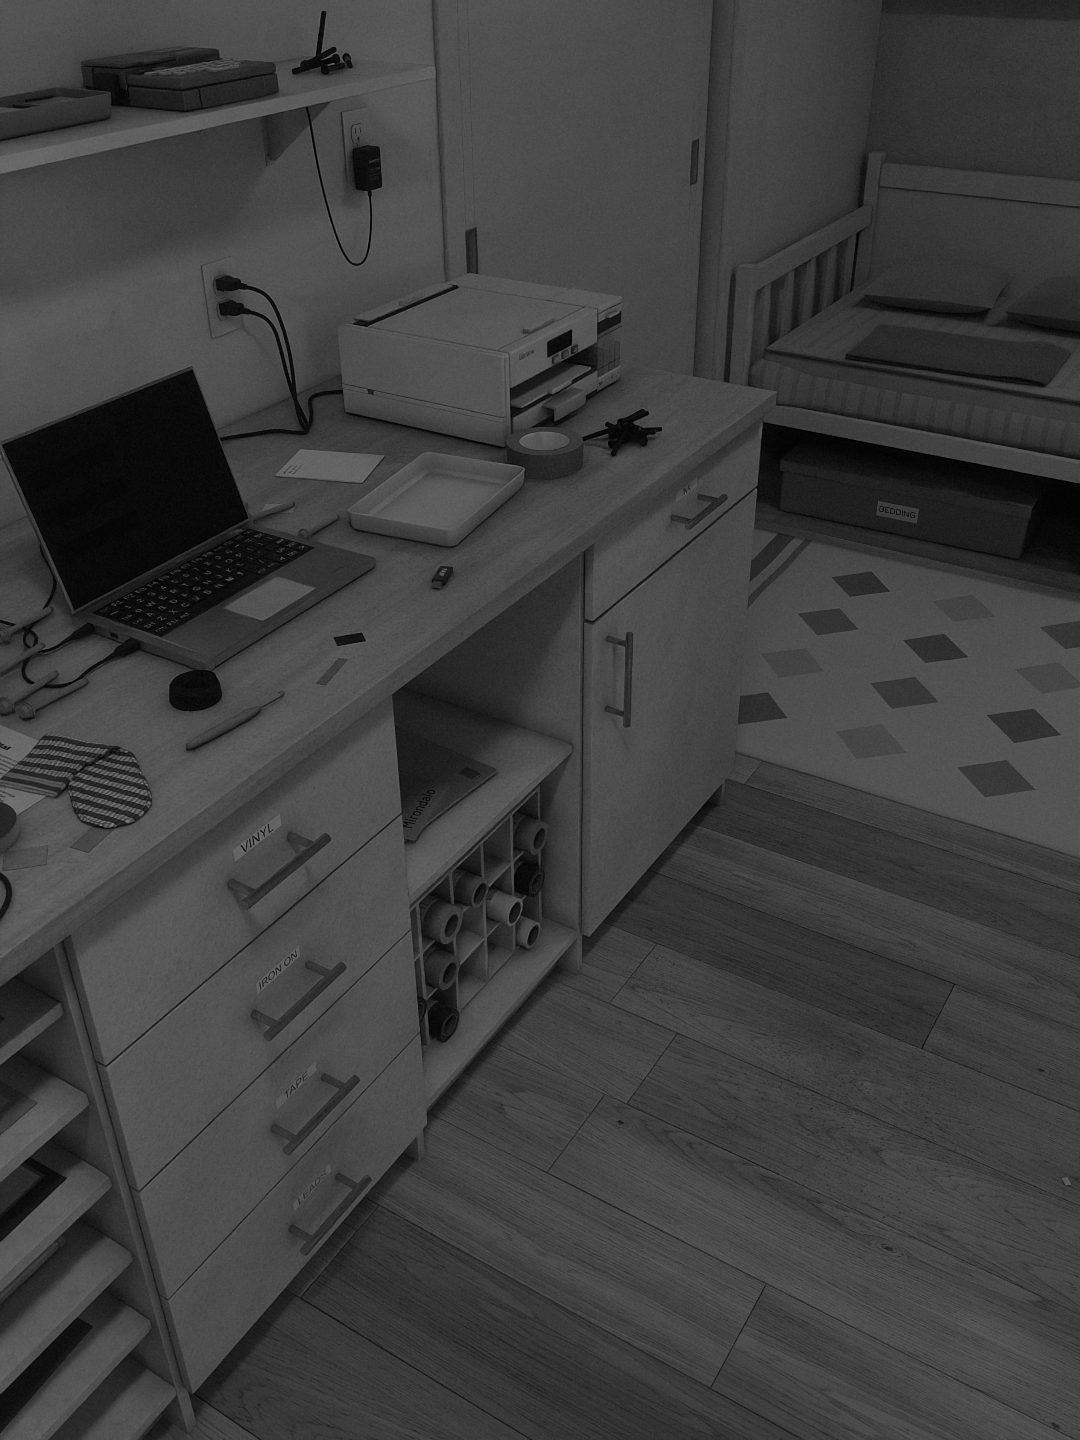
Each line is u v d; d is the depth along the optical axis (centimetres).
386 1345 182.5
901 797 284.2
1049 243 419.0
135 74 173.6
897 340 382.8
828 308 417.3
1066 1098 216.8
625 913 255.8
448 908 202.4
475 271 277.2
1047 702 315.4
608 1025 231.5
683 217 356.4
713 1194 202.2
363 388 222.1
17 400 188.5
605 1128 212.9
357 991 173.9
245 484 202.6
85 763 139.2
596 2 286.6
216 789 136.8
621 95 312.9
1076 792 285.5
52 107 159.9
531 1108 216.5
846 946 247.4
